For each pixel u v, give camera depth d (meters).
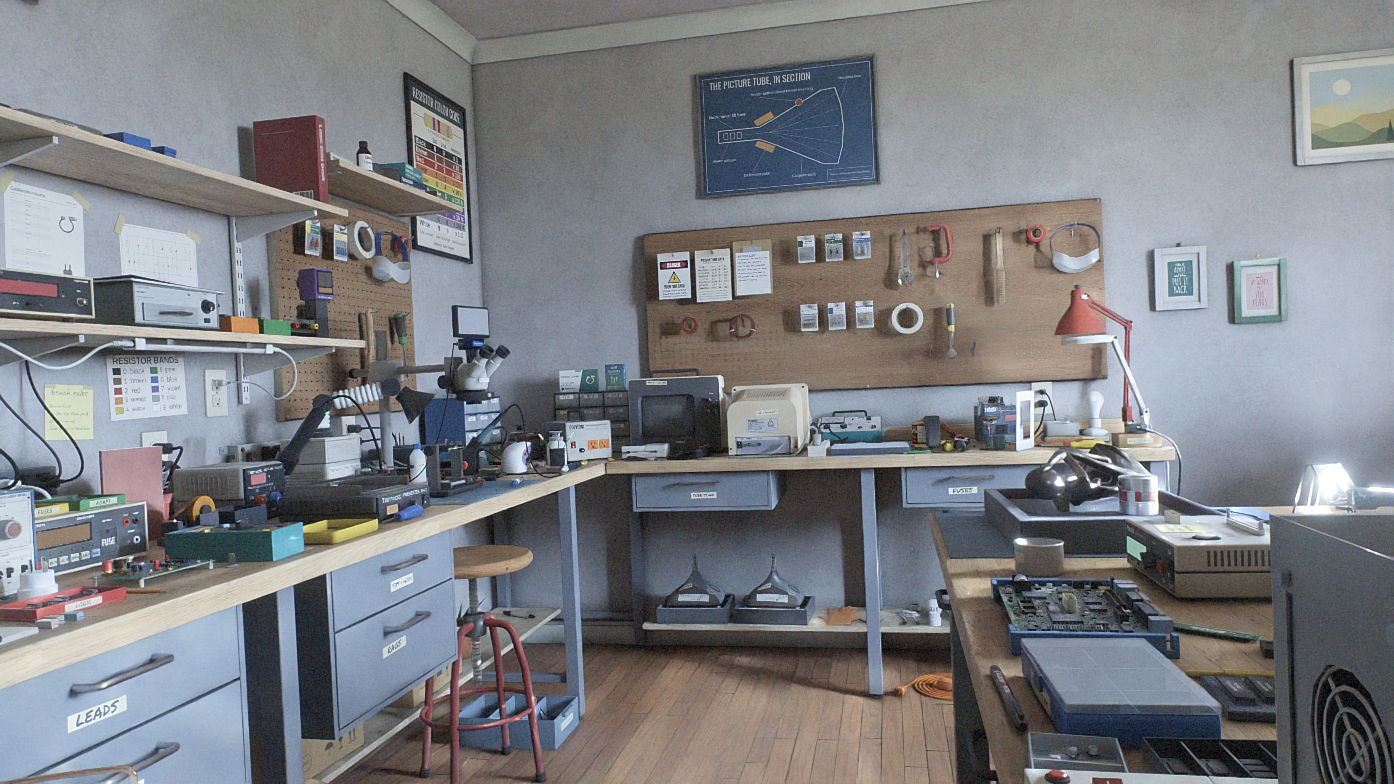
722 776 2.394
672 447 3.235
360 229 2.778
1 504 1.223
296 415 2.499
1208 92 3.177
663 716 2.843
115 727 1.149
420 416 3.214
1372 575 0.261
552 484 2.565
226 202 2.135
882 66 3.399
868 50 3.408
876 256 3.396
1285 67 3.126
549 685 3.187
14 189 1.741
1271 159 3.143
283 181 2.327
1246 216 3.163
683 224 3.569
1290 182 3.133
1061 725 0.670
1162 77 3.206
